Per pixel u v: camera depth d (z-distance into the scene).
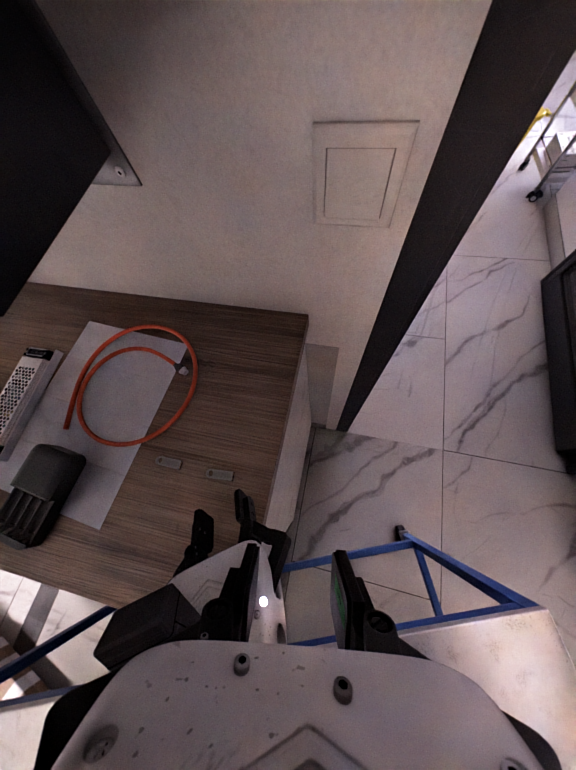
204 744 0.050
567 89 1.934
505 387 1.243
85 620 0.772
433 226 0.256
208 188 0.268
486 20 0.146
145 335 0.446
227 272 0.379
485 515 1.074
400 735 0.054
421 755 0.051
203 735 0.051
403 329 0.421
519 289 1.414
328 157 0.214
